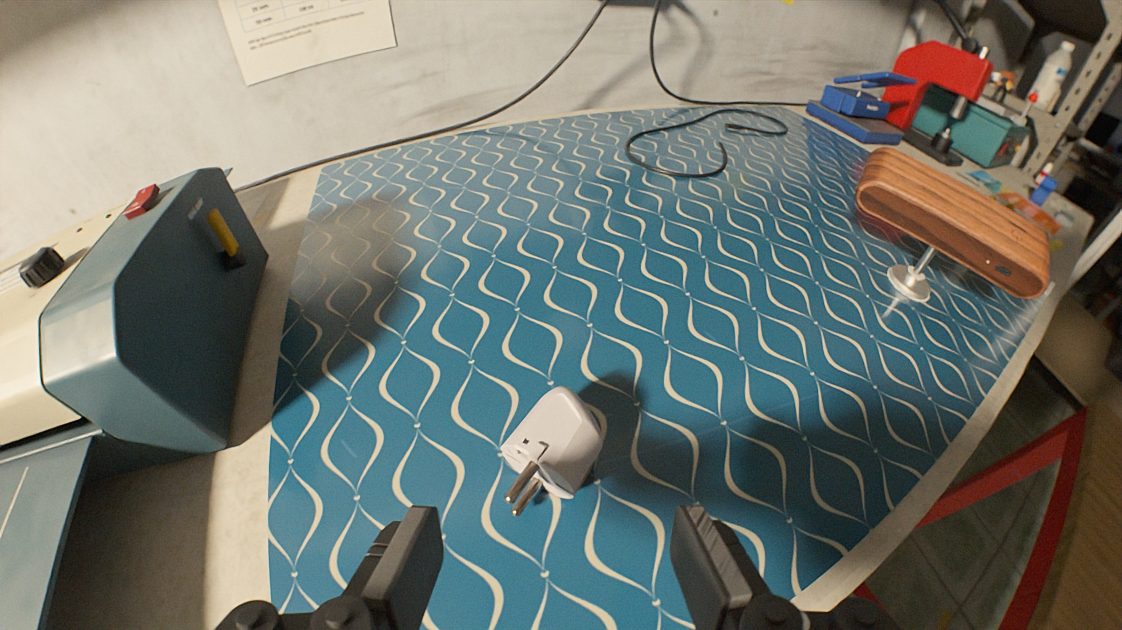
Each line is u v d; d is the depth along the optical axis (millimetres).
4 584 60
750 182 376
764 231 310
